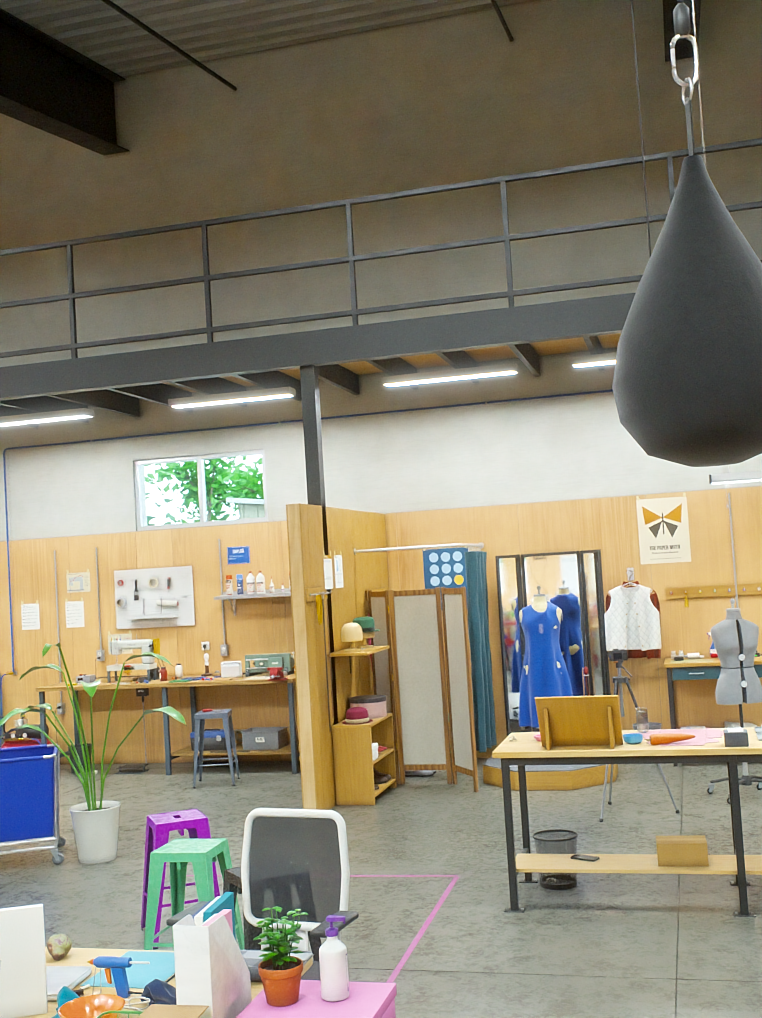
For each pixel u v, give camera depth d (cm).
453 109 1149.5
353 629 943.2
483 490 1128.1
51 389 1018.7
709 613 1067.3
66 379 1015.1
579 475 1104.2
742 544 1061.8
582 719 620.6
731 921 583.6
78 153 1258.3
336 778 933.5
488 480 1127.1
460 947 568.8
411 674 1008.0
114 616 1226.1
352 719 939.2
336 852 430.8
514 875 622.1
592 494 1100.3
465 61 1148.0
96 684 753.2
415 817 870.2
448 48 1153.1
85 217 1253.3
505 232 921.0
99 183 1250.3
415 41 1162.4
